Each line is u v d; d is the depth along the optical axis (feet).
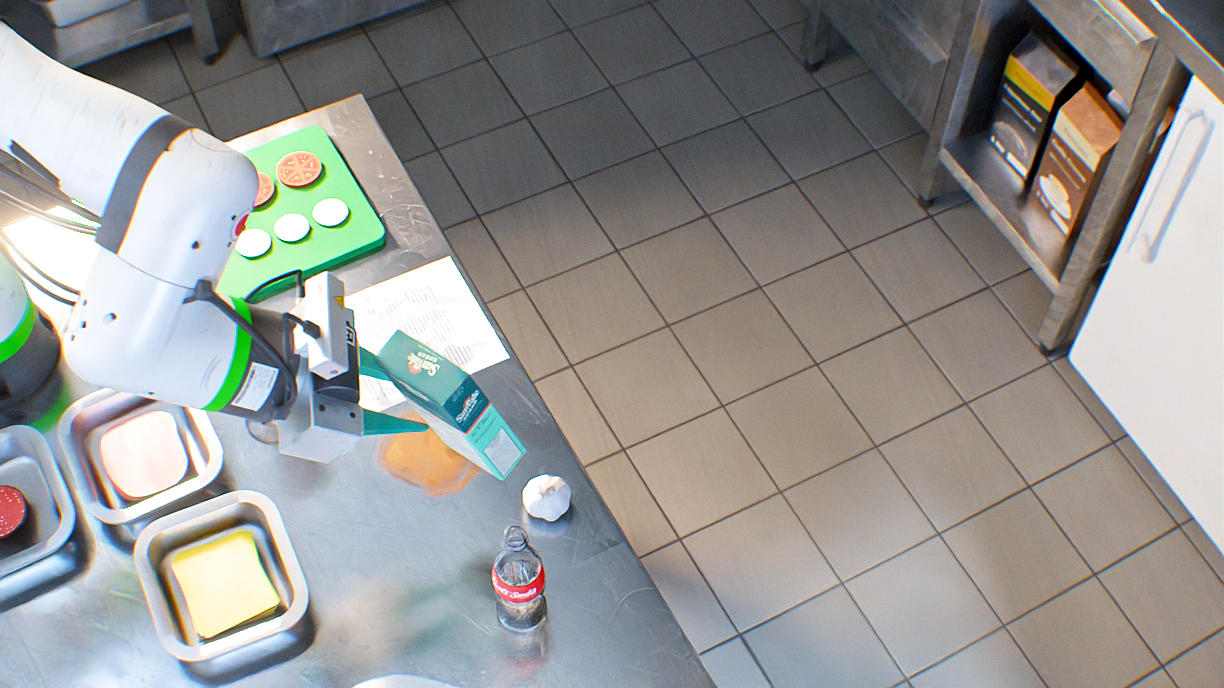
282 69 10.529
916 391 9.112
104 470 5.300
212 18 10.827
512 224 9.757
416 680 4.840
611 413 8.948
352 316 4.508
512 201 9.871
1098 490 8.743
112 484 5.237
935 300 9.520
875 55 9.685
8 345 5.278
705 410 8.983
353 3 10.407
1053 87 8.651
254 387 4.136
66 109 3.799
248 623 4.982
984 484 8.746
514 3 10.987
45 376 5.512
